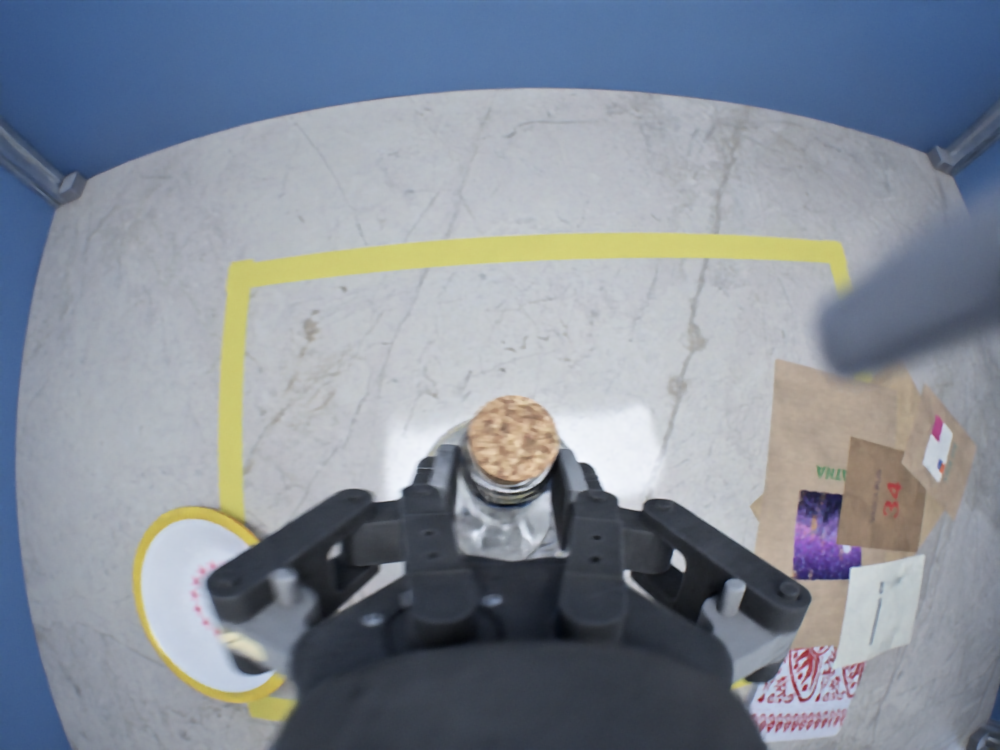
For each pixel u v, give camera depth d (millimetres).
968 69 369
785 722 411
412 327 510
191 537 430
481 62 529
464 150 558
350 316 511
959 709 405
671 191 556
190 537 430
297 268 521
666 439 494
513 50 511
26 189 448
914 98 487
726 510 480
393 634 80
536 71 551
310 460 478
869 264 551
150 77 413
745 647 83
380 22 441
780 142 586
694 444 494
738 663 80
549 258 530
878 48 414
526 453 141
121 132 487
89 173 540
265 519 463
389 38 469
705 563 107
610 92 587
